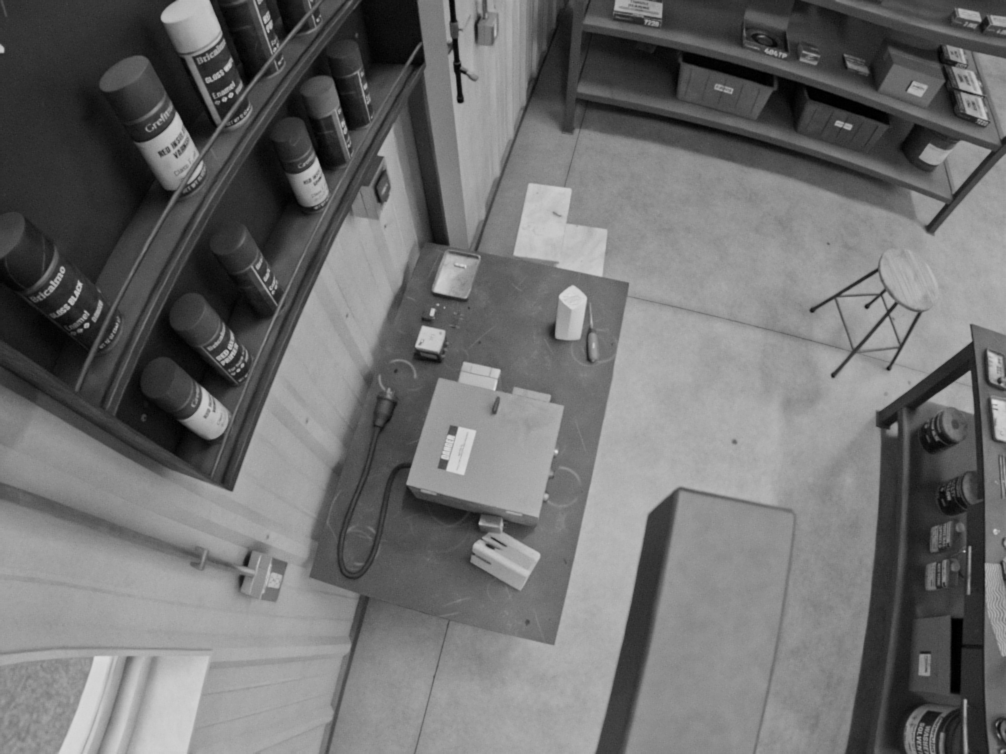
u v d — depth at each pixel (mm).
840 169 3295
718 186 3194
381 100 1210
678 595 163
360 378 1822
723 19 2672
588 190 3164
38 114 477
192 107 724
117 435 698
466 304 1891
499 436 1533
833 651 2220
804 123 2866
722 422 2643
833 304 2896
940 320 2871
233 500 1169
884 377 2731
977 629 1514
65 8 474
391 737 2114
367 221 1582
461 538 1606
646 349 2786
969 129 2426
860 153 2924
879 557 2376
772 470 2552
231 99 685
